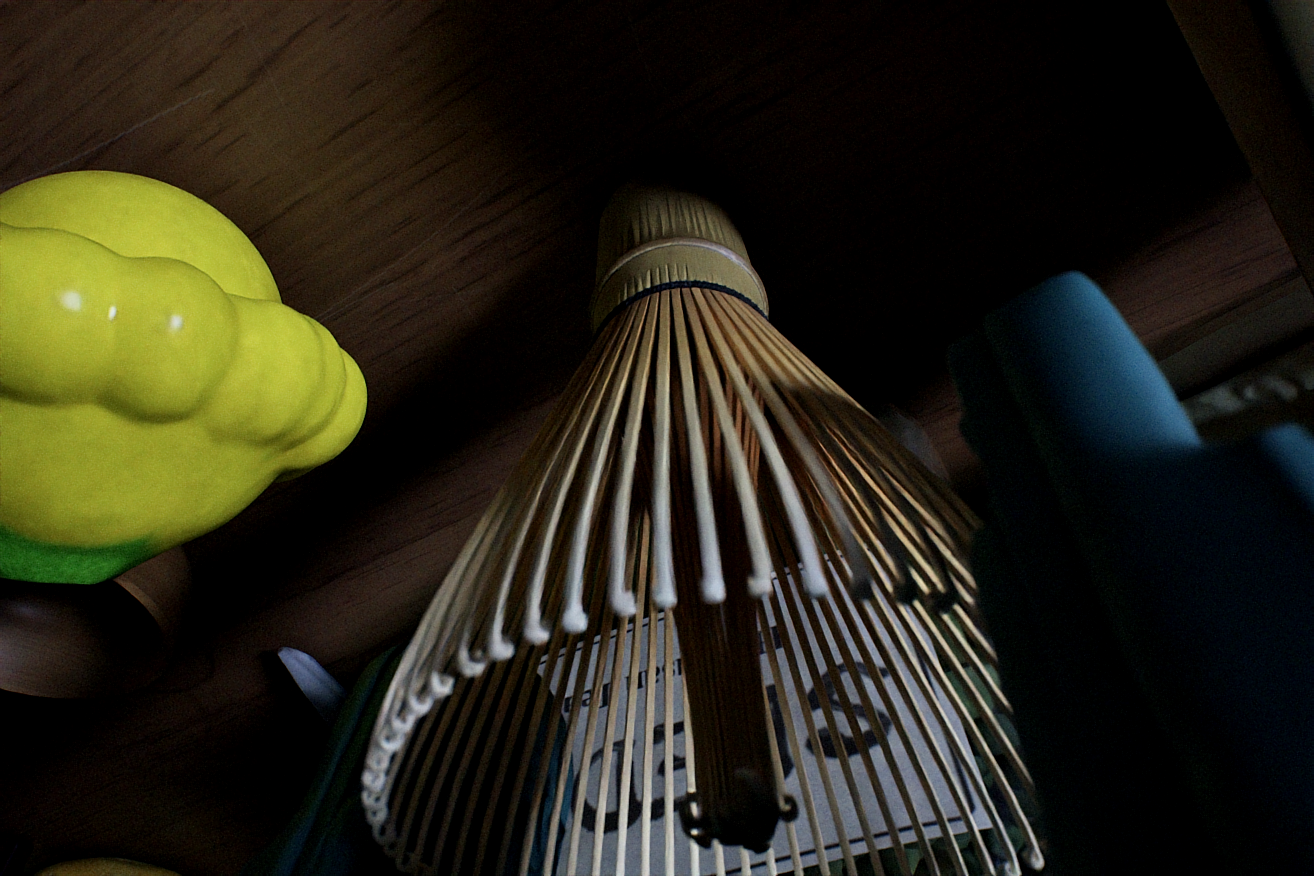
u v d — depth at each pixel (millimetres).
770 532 113
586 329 165
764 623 108
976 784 84
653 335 92
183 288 100
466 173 144
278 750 264
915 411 181
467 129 139
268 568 208
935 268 159
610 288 120
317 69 132
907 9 129
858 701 122
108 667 198
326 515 197
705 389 100
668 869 93
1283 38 99
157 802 283
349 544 203
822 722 122
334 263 154
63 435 101
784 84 136
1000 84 137
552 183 145
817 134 141
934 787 109
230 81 133
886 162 145
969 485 197
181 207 124
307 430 122
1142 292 163
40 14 126
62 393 96
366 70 132
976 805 106
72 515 107
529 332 165
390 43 130
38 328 91
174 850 307
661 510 55
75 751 261
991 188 148
